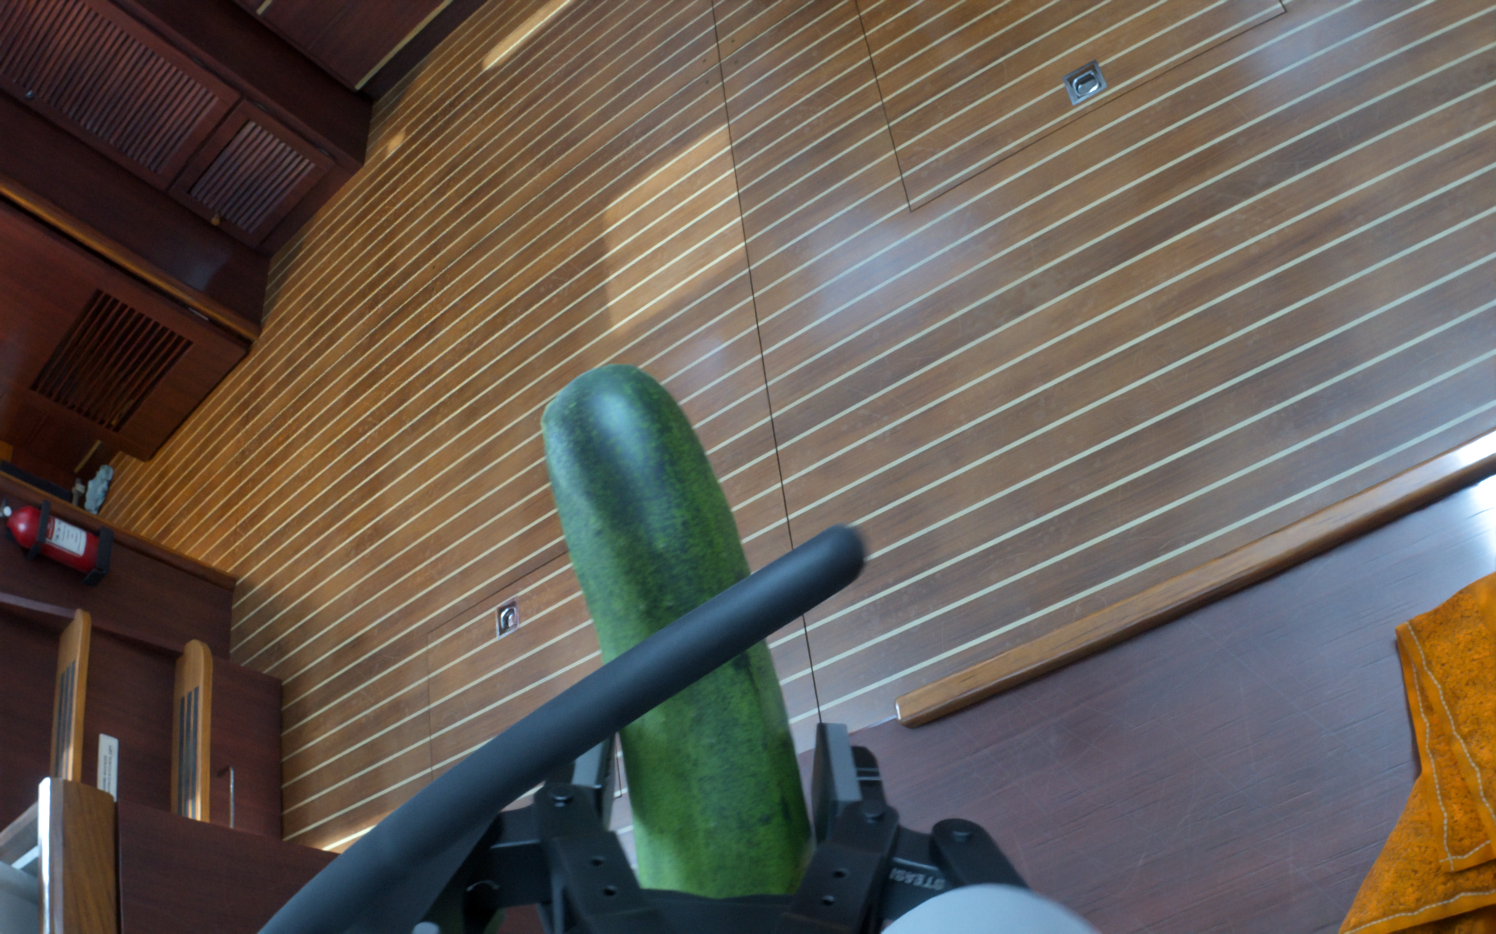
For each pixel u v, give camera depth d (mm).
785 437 1689
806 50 1942
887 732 632
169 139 2406
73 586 1998
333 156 2665
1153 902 531
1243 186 1435
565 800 215
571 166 2194
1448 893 434
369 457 2264
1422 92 1340
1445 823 442
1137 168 1525
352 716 2043
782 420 1702
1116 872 545
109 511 3116
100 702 1783
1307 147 1404
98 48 2078
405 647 2011
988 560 1461
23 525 1839
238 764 2023
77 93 2151
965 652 1438
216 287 2661
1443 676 479
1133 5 1615
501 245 2236
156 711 1909
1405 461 1228
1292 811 511
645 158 2075
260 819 2026
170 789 1879
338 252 2646
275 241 2840
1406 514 524
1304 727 520
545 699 1782
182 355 2697
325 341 2534
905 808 612
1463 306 1240
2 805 1552
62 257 2238
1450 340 1238
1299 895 497
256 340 2763
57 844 739
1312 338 1328
